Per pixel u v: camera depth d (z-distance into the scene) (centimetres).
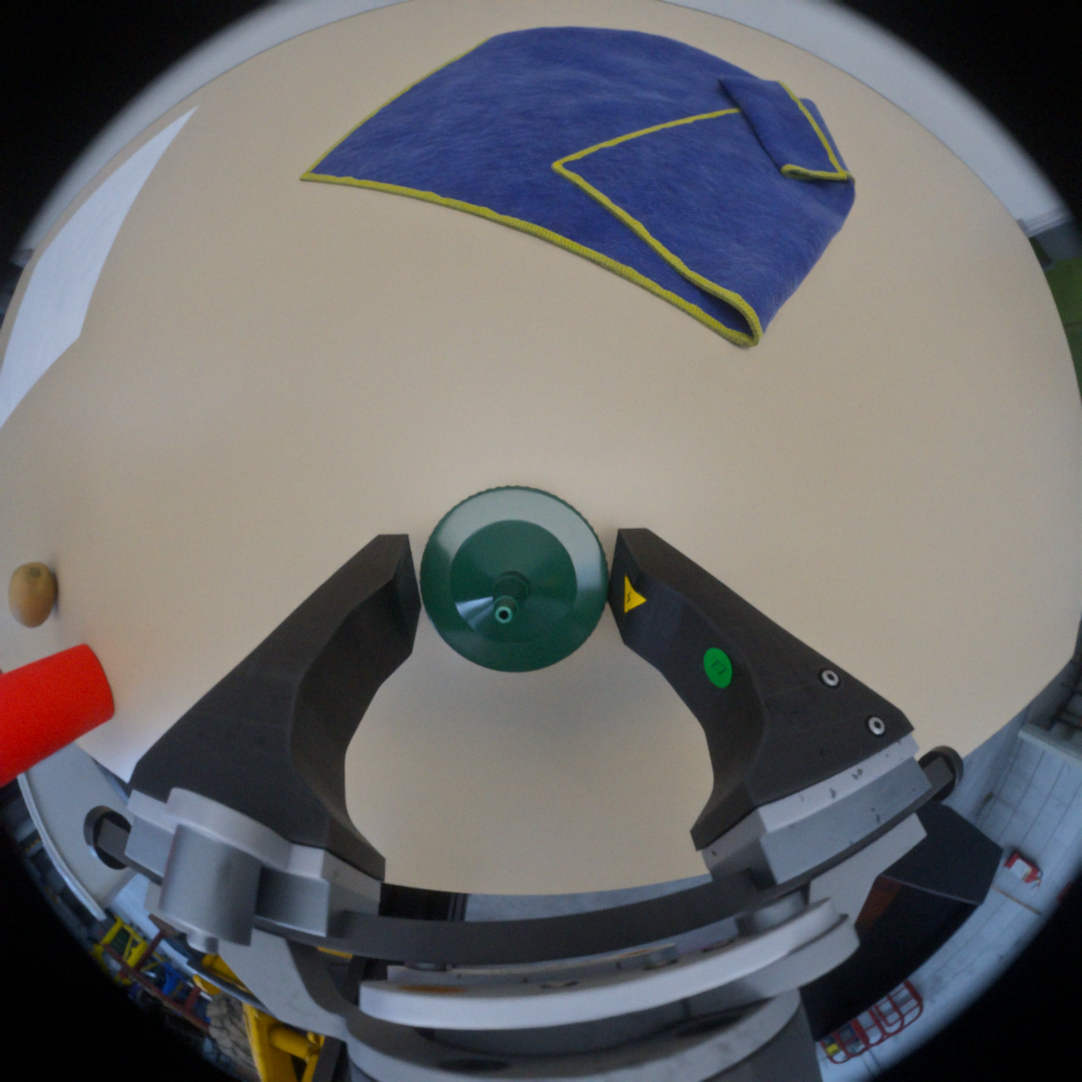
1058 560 15.5
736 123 10.4
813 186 11.1
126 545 11.5
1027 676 16.4
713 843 5.0
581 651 13.1
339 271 11.2
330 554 12.3
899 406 12.9
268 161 9.7
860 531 13.3
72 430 10.3
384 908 18.2
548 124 10.5
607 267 11.6
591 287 11.8
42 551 10.7
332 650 6.5
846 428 12.8
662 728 13.6
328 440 11.9
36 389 9.0
